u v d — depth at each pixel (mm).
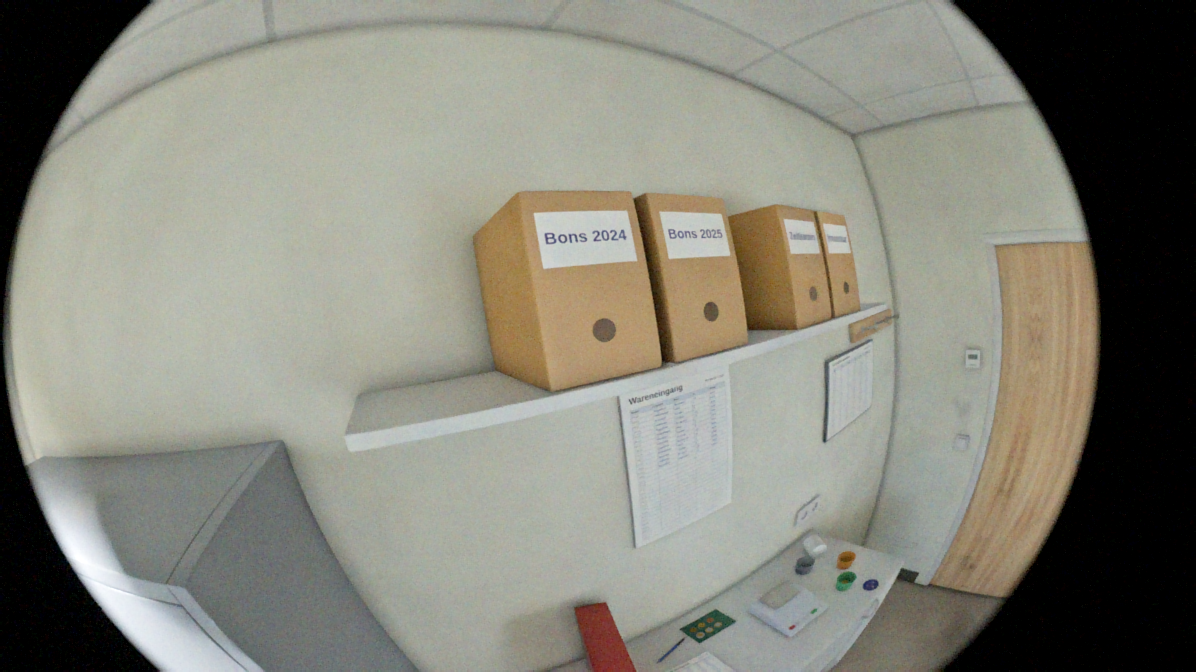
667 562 841
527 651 695
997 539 575
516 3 574
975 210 824
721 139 898
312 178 544
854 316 706
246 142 482
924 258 1170
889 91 780
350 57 541
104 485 222
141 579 95
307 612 300
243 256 504
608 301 469
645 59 810
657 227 497
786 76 883
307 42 495
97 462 294
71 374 303
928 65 483
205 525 219
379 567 583
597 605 716
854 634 752
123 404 384
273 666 144
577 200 453
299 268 546
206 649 103
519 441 692
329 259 566
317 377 560
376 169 588
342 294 576
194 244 460
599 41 757
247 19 334
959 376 1050
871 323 1214
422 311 628
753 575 990
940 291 1119
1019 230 605
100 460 308
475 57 643
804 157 1075
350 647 344
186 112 403
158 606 94
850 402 1152
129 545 129
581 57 737
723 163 894
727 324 547
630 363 481
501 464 679
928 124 878
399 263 611
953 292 1050
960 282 1003
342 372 577
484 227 569
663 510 815
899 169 1148
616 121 769
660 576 836
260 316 521
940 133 839
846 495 1252
